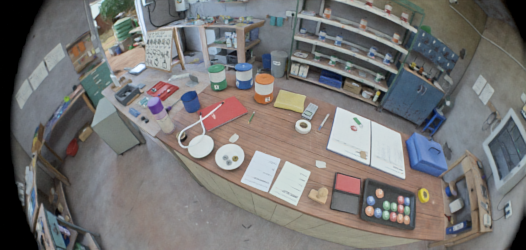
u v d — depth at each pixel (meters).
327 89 2.558
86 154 1.251
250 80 0.824
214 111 0.708
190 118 0.684
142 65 1.139
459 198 0.902
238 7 2.297
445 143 1.640
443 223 0.360
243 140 0.627
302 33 2.176
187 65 2.888
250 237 1.093
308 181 0.530
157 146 1.567
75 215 0.641
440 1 0.824
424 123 2.271
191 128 0.646
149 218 1.033
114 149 1.260
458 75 1.336
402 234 0.377
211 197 1.288
